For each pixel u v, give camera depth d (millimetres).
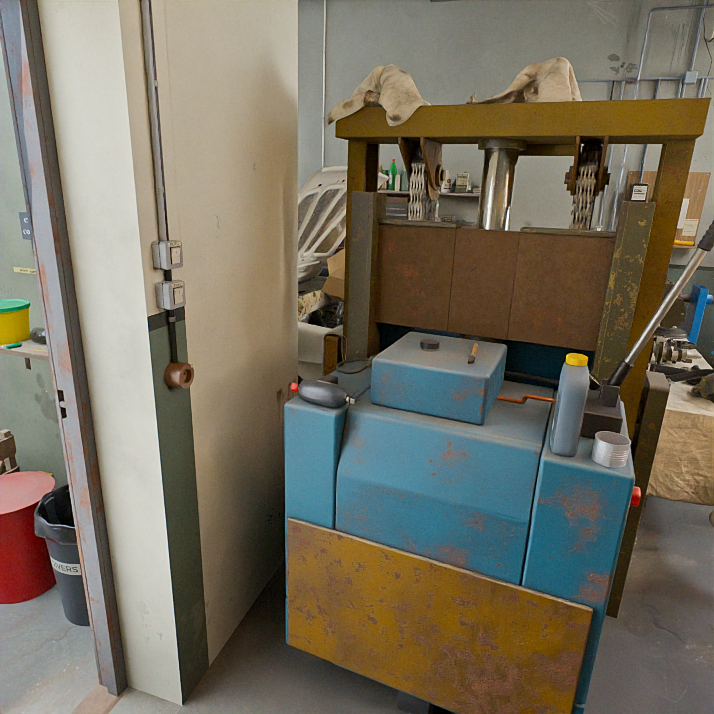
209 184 1454
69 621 1967
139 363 1325
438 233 1716
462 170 5273
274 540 2211
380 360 1413
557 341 1658
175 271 1360
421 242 1746
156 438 1379
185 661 1647
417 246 1755
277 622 1997
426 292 1785
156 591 1549
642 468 1722
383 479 1396
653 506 2851
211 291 1529
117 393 1376
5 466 2311
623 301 1499
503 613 1336
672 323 3240
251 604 2070
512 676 1377
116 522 1518
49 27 1138
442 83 5106
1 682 1719
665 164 1484
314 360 2915
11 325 1924
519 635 1335
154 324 1306
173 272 1353
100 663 1685
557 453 1207
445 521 1349
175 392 1424
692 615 2105
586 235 1537
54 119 1200
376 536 1450
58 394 1405
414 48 5095
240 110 1556
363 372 1725
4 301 2014
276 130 1782
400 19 5061
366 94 1679
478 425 1358
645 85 4613
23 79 1142
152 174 1234
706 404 2198
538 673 1343
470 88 5043
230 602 1894
